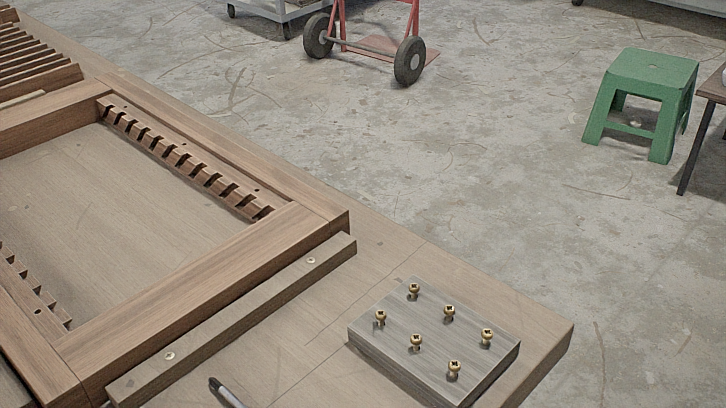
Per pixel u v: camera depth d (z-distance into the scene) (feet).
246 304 1.681
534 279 5.424
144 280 1.851
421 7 10.680
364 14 10.491
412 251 1.921
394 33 9.814
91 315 1.745
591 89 8.166
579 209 6.180
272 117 7.799
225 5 11.006
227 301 1.684
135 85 2.624
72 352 1.499
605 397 4.465
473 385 1.458
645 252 5.660
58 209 2.138
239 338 1.665
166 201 2.159
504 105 7.888
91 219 2.090
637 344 4.834
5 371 1.525
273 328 1.690
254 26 10.196
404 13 10.479
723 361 4.687
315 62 9.043
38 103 2.518
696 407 4.382
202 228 2.037
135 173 2.301
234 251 1.774
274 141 7.346
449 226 6.024
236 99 8.203
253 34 9.930
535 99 7.991
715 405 4.391
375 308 1.658
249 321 1.672
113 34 10.082
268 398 1.514
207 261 1.743
